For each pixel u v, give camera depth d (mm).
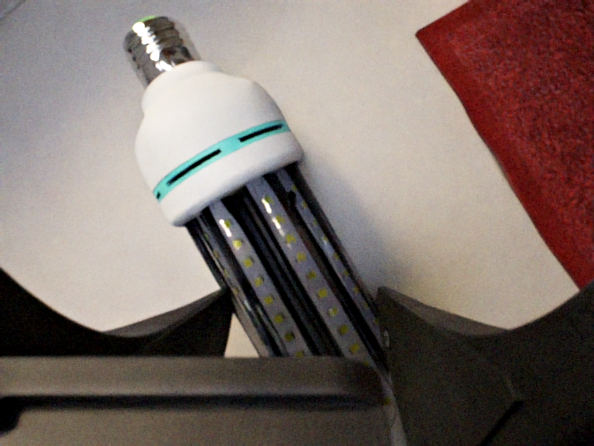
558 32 179
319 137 185
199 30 186
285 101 185
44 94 187
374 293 183
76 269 185
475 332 77
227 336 143
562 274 182
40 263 186
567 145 178
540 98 178
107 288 185
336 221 184
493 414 65
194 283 184
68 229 186
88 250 185
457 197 183
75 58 187
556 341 50
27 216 186
